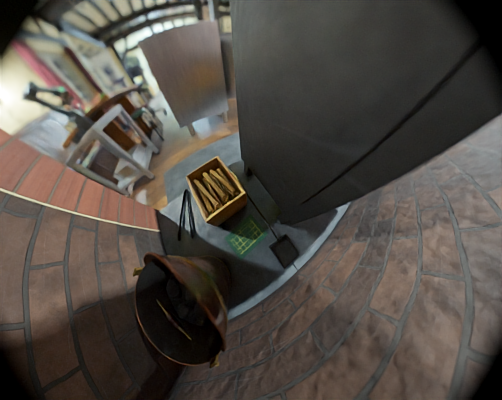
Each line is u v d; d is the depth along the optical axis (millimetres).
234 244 416
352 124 62
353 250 223
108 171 529
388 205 187
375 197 288
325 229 438
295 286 302
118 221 204
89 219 100
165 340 106
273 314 236
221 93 646
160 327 125
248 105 188
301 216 266
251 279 369
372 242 174
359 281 133
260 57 81
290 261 387
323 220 455
